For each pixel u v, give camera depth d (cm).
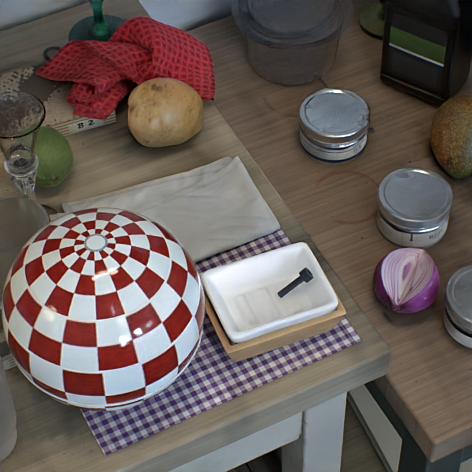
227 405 130.5
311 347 134.6
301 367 133.0
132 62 157.4
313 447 148.3
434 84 167.3
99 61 156.1
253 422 131.3
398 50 166.8
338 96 164.5
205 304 133.5
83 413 130.0
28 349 120.3
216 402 130.6
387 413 159.1
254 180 149.1
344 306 137.9
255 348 131.5
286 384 131.9
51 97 154.6
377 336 135.5
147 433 128.4
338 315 132.4
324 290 133.4
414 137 166.9
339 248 155.8
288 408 132.6
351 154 163.3
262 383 131.9
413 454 152.8
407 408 142.3
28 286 119.8
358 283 152.5
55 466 126.4
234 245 142.1
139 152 152.0
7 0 165.5
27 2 167.1
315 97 164.4
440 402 142.3
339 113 162.6
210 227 143.4
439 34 161.3
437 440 139.4
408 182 155.4
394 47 166.8
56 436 128.5
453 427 140.3
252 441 142.1
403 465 157.0
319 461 151.2
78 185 149.0
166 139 149.4
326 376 132.5
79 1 170.9
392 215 152.3
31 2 167.4
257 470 224.6
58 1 169.3
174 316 120.2
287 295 135.6
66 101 154.1
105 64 155.8
